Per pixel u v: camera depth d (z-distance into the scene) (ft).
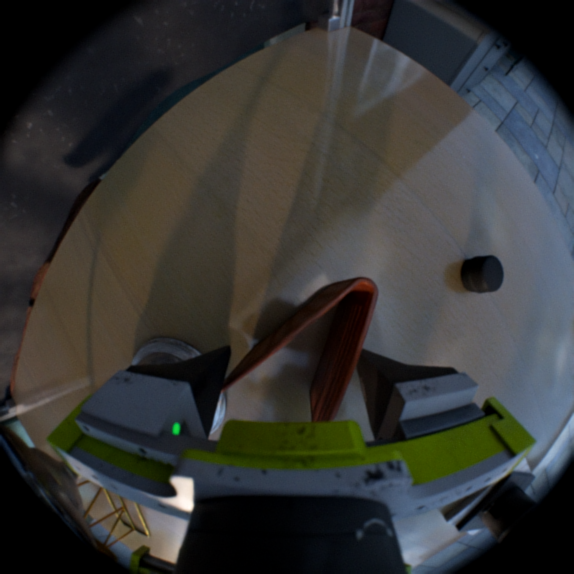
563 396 0.605
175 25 0.403
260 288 0.694
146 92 0.627
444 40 1.432
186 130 0.721
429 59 1.918
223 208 0.705
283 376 0.686
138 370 0.269
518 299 0.649
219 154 0.711
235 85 0.719
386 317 0.676
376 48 0.698
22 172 0.392
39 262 0.720
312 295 0.687
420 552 0.619
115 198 0.729
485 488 0.585
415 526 0.636
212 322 0.699
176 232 0.711
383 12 1.521
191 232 0.708
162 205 0.716
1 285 0.528
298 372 0.684
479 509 0.531
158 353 0.656
